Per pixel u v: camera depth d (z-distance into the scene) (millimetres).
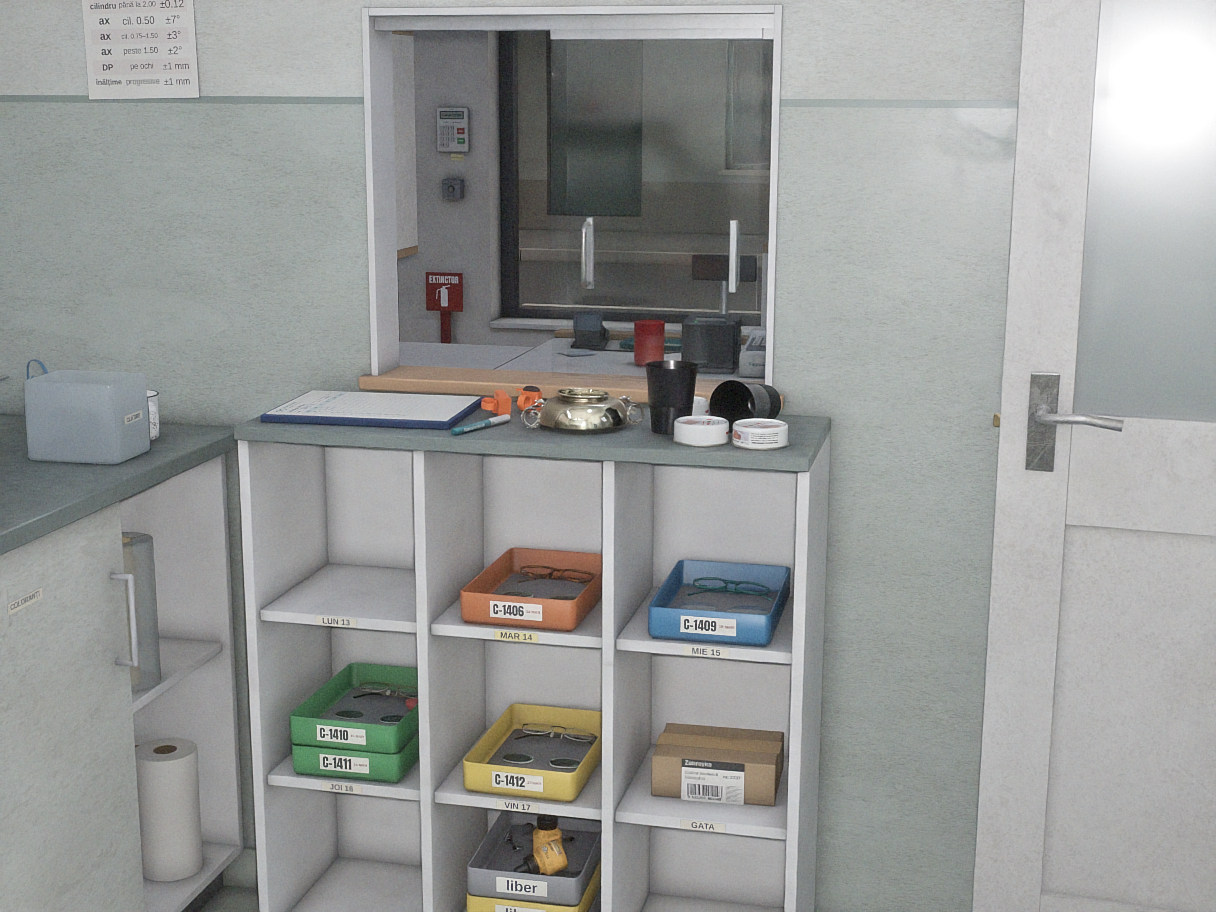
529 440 2445
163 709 3032
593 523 2763
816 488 2463
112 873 2564
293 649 2764
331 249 2797
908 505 2660
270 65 2754
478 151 6203
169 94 2804
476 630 2544
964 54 2495
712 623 2460
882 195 2567
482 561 2813
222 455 2902
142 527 2962
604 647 2485
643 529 2656
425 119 6225
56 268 2926
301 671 2802
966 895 2778
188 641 2973
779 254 2623
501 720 2801
